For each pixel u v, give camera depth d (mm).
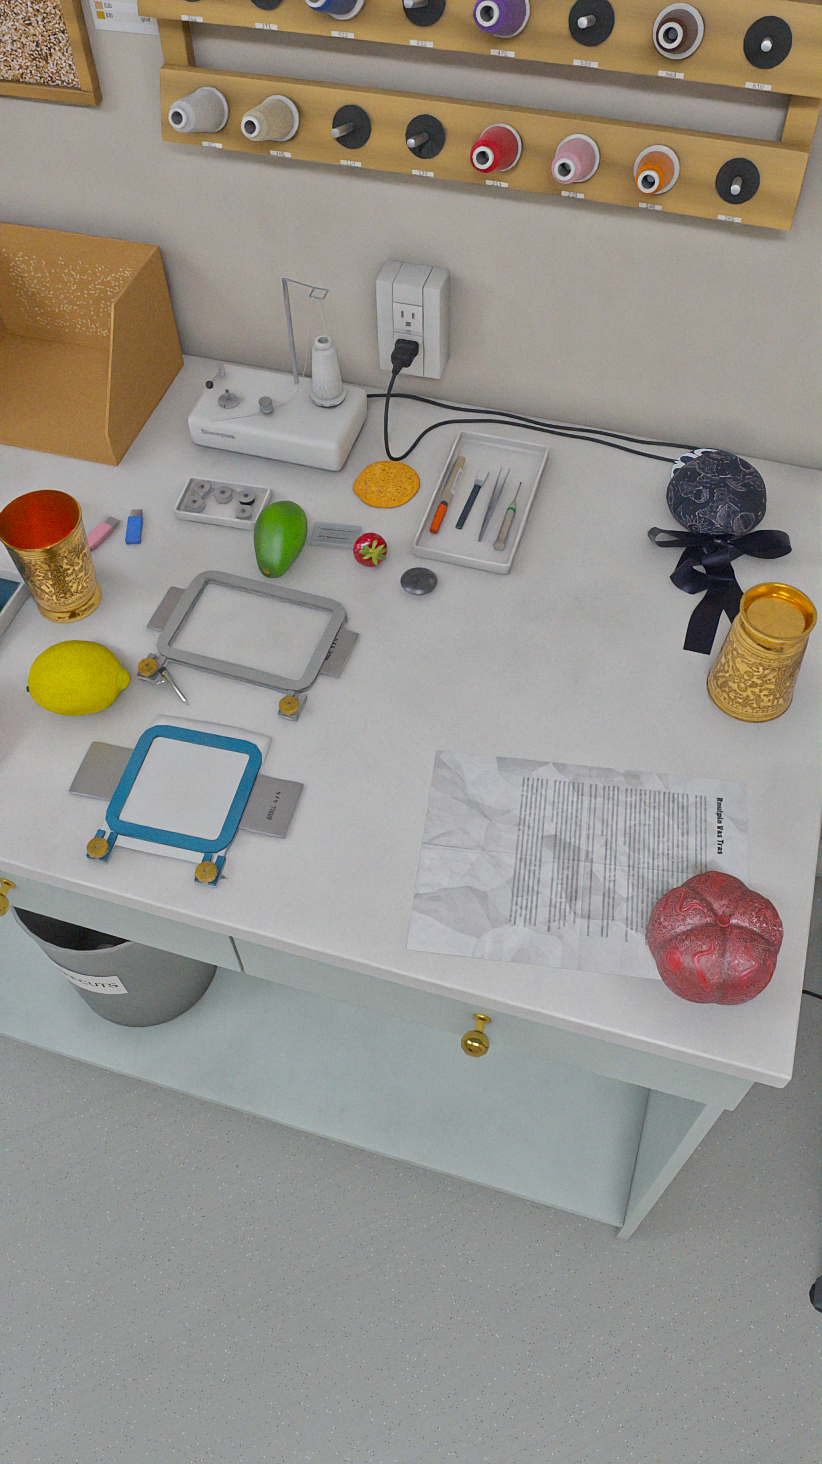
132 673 1166
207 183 1256
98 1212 1712
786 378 1240
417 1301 1634
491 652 1172
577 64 989
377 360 1388
